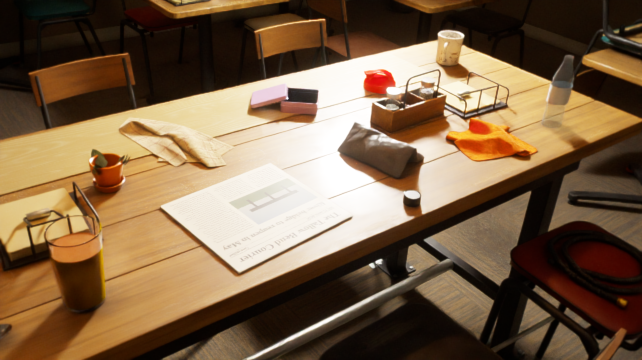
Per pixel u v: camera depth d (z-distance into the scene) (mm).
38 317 1068
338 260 1277
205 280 1168
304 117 1763
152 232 1283
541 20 5243
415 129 1736
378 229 1331
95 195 1385
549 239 1803
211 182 1454
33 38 4466
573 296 1609
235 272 1191
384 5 5954
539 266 1699
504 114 1847
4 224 1238
